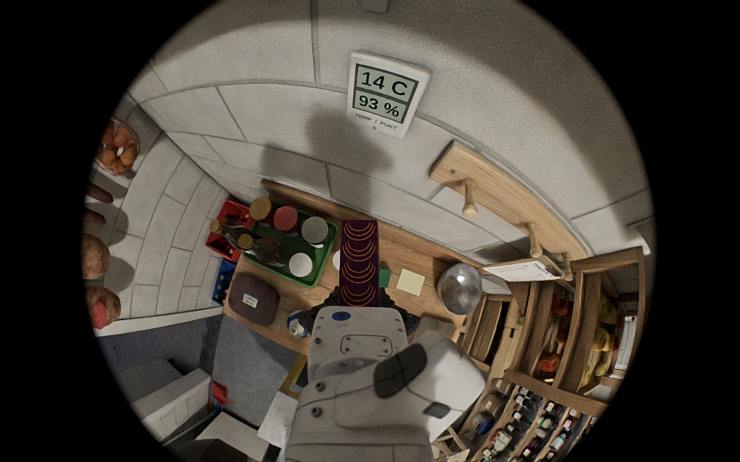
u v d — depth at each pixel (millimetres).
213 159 534
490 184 236
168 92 163
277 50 129
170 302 661
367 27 96
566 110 80
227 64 139
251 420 1070
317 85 190
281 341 576
